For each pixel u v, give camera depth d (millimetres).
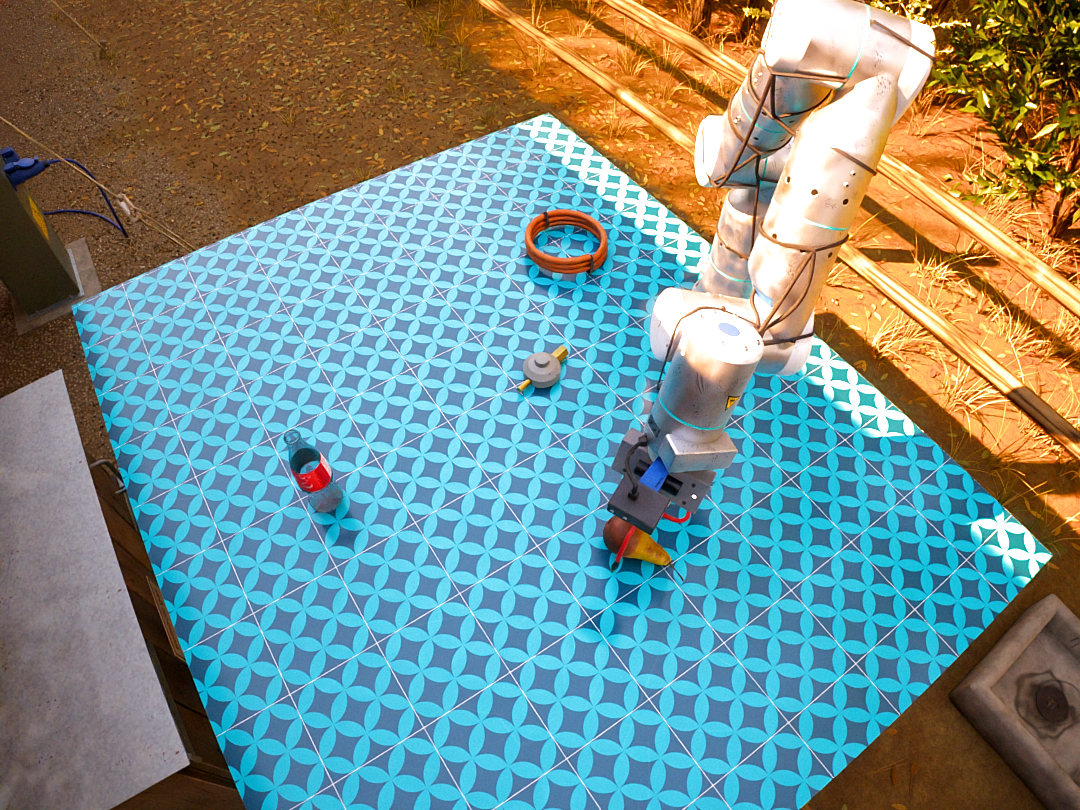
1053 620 1696
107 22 4016
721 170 1097
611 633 1029
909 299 1947
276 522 1137
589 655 1009
